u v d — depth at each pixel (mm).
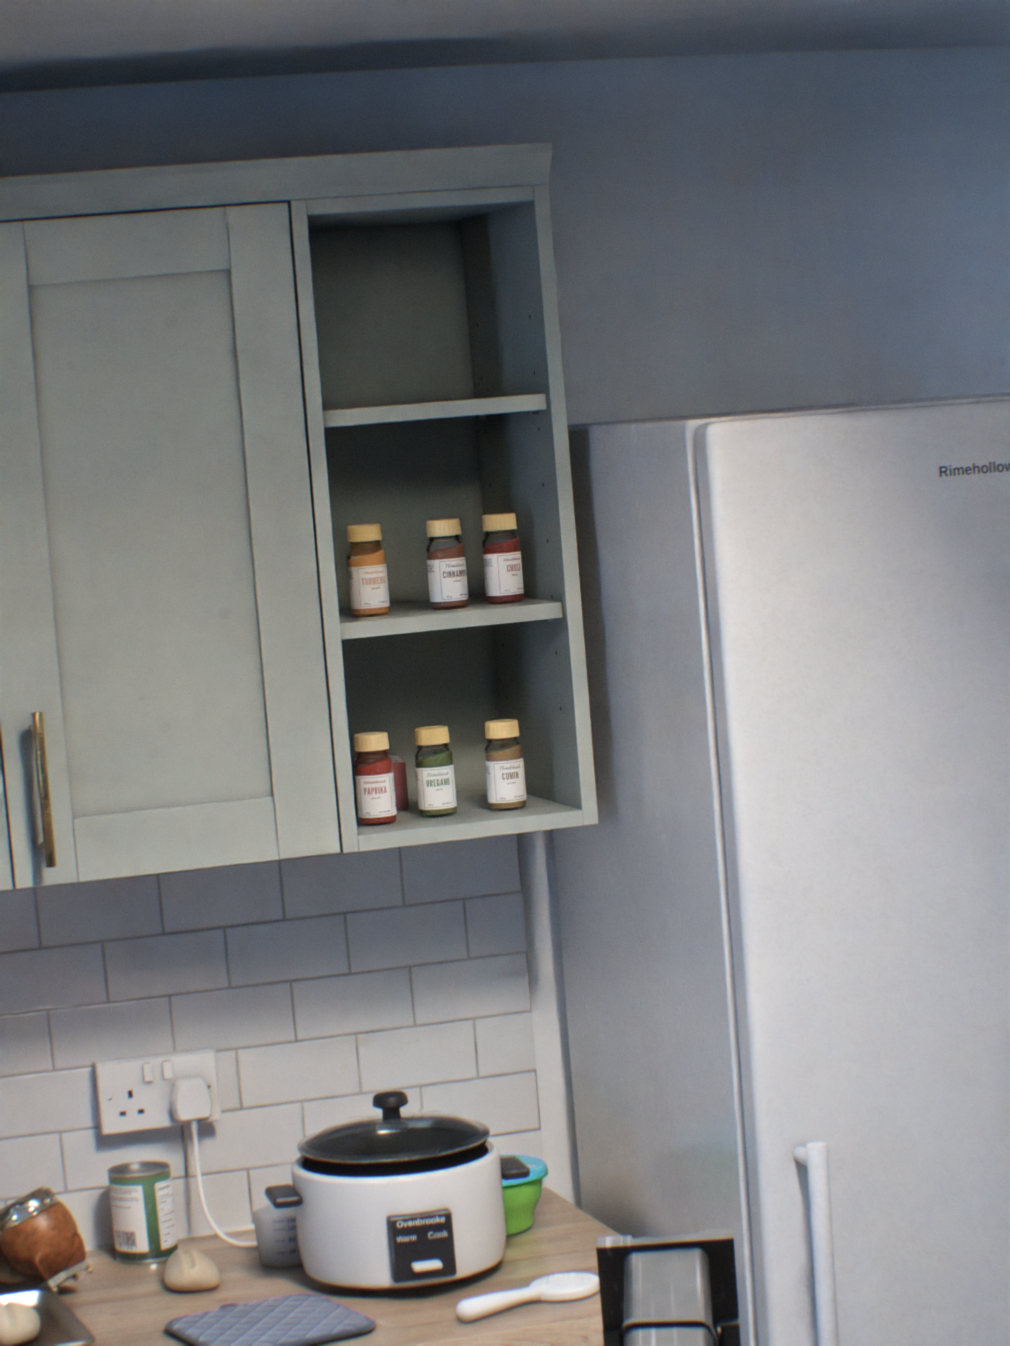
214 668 3714
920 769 3553
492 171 3760
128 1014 4024
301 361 3723
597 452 3814
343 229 4031
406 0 3387
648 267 4177
